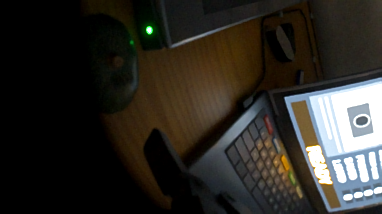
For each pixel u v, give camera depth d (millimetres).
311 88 357
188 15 177
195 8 187
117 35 107
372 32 645
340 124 371
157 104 169
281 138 359
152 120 156
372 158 390
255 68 360
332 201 397
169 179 70
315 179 383
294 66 499
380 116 379
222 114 263
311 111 362
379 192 408
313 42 629
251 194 241
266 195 268
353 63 666
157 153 81
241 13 258
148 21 153
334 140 374
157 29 153
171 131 176
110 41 100
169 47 153
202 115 228
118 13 140
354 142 380
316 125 366
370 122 378
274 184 299
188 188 66
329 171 383
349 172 389
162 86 182
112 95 92
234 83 302
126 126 123
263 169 285
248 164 258
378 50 649
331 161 380
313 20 653
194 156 186
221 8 223
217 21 215
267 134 323
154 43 155
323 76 651
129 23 153
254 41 371
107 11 127
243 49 338
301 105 358
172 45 155
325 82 359
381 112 378
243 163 251
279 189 304
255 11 287
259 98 329
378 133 383
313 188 386
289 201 317
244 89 322
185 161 178
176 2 164
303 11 593
